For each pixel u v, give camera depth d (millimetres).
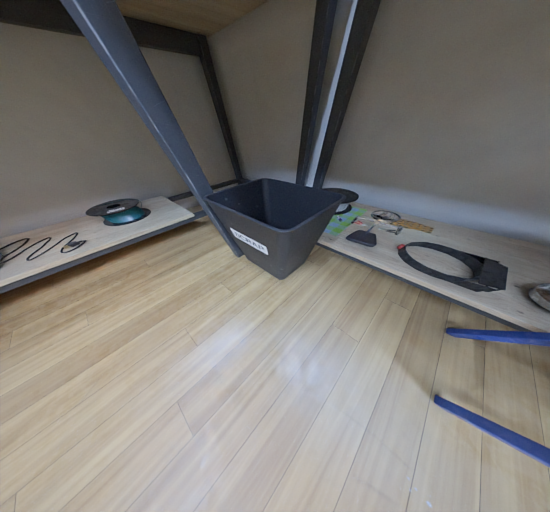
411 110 377
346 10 329
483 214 438
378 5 285
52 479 234
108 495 222
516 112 298
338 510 206
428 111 362
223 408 285
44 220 592
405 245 379
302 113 532
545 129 293
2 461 249
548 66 253
